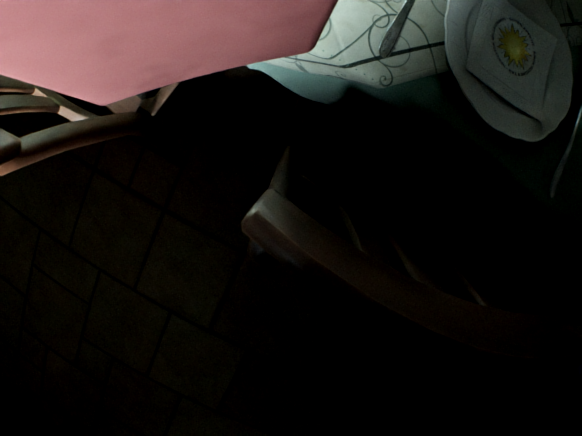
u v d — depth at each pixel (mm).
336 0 75
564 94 386
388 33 375
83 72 73
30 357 1128
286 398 1225
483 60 381
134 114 588
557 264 1000
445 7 379
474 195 578
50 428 1171
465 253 556
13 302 1097
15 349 1120
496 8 374
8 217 1060
